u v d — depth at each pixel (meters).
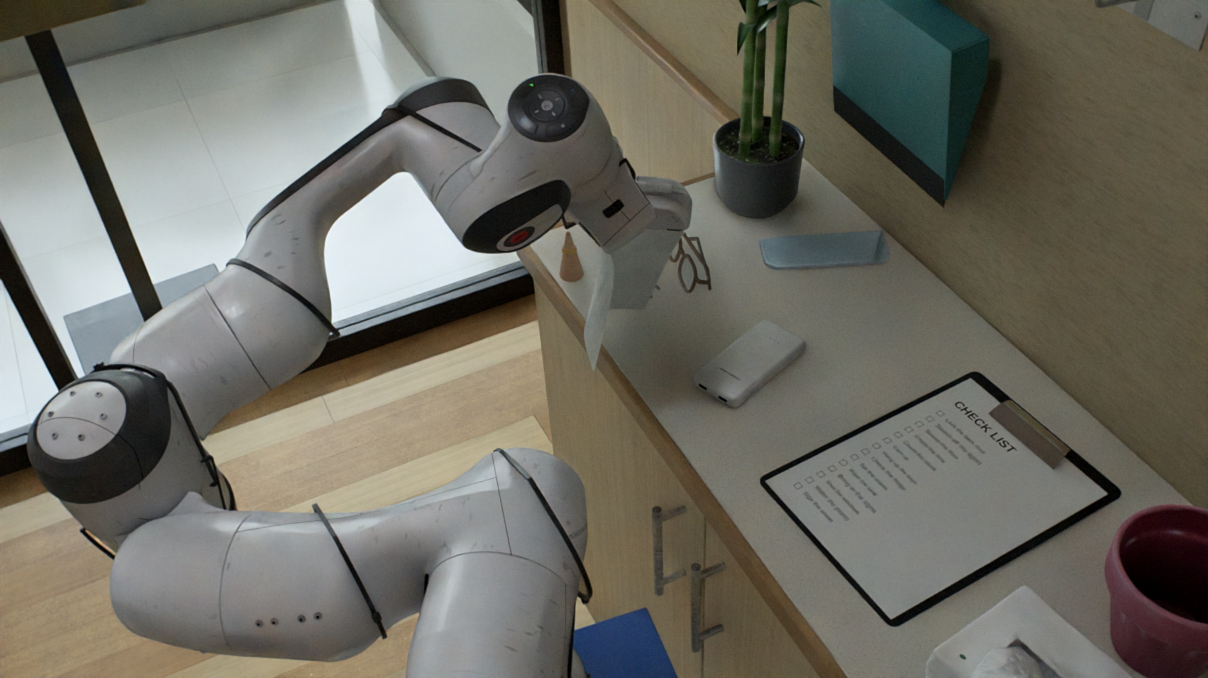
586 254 1.614
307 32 3.971
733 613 1.402
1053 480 1.291
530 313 2.888
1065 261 1.324
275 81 3.743
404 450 2.573
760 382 1.405
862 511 1.269
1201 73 1.073
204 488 0.970
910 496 1.282
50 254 3.128
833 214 1.661
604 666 1.218
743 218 1.661
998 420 1.355
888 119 1.442
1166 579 1.153
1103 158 1.218
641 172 2.328
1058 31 1.215
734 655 1.453
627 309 1.528
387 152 1.100
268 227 1.049
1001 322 1.469
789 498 1.285
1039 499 1.272
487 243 1.085
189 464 0.947
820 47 1.629
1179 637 1.027
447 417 2.641
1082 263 1.300
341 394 2.706
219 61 3.849
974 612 1.177
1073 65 1.212
